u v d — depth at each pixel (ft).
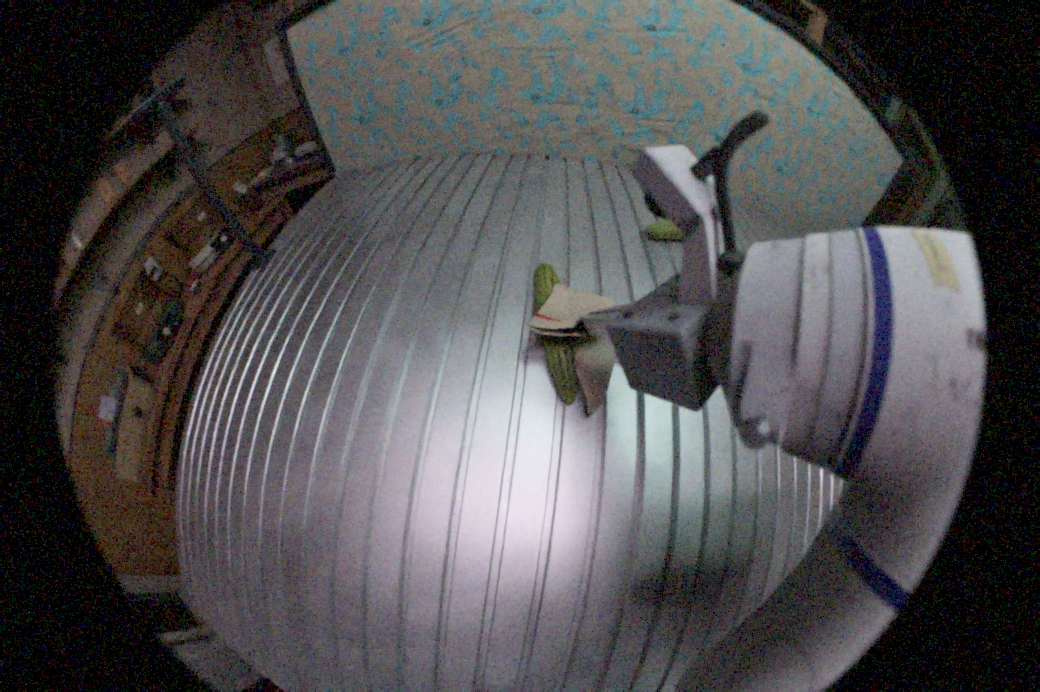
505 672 0.408
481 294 1.102
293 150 2.551
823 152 0.745
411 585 0.586
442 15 0.647
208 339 2.288
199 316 1.761
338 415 0.858
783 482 0.671
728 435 0.801
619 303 1.080
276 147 2.248
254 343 1.014
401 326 1.036
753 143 1.122
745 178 1.457
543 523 0.707
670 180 0.247
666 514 0.692
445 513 0.718
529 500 0.741
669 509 0.699
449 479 0.771
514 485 0.764
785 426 0.178
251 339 1.027
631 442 0.818
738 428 0.270
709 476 0.743
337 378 0.938
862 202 0.791
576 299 0.944
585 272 1.160
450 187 1.555
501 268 1.223
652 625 0.496
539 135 1.642
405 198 1.521
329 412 0.887
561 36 0.824
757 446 0.189
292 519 0.645
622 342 0.447
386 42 0.783
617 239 1.336
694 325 0.319
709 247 0.276
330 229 1.423
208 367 0.951
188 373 1.611
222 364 0.952
